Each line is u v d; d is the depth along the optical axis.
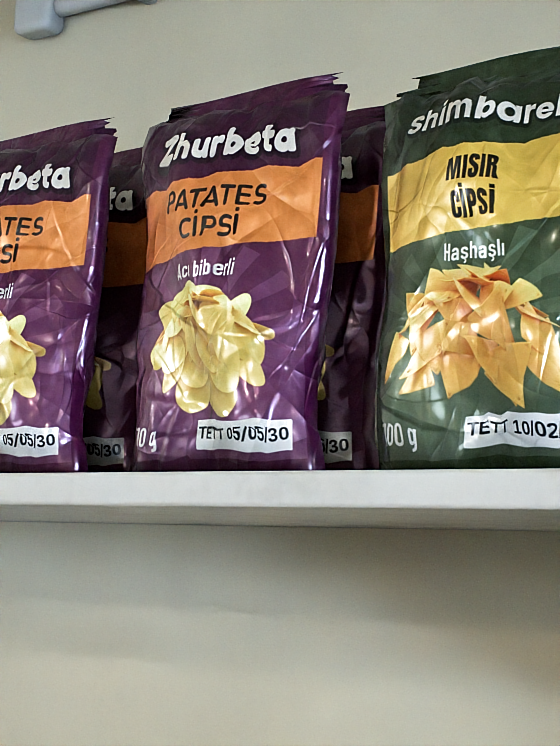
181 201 0.934
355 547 1.076
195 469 0.907
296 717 1.085
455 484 0.752
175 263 0.932
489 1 1.075
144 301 0.957
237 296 0.893
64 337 0.998
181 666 1.153
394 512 0.816
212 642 1.139
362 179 0.958
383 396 0.831
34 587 1.255
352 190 0.961
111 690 1.190
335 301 0.949
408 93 0.886
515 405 0.778
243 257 0.899
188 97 1.231
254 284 0.892
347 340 0.943
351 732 1.056
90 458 1.039
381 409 0.832
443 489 0.755
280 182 0.903
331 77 0.920
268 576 1.117
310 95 0.917
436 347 0.810
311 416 0.878
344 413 0.930
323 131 0.897
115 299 1.062
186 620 1.156
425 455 0.809
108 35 1.296
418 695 1.030
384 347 0.840
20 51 1.359
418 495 0.763
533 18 1.052
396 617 1.048
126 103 1.272
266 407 0.873
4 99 1.362
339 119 0.899
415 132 0.850
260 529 1.127
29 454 0.984
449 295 0.808
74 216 1.011
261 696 1.105
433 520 0.895
